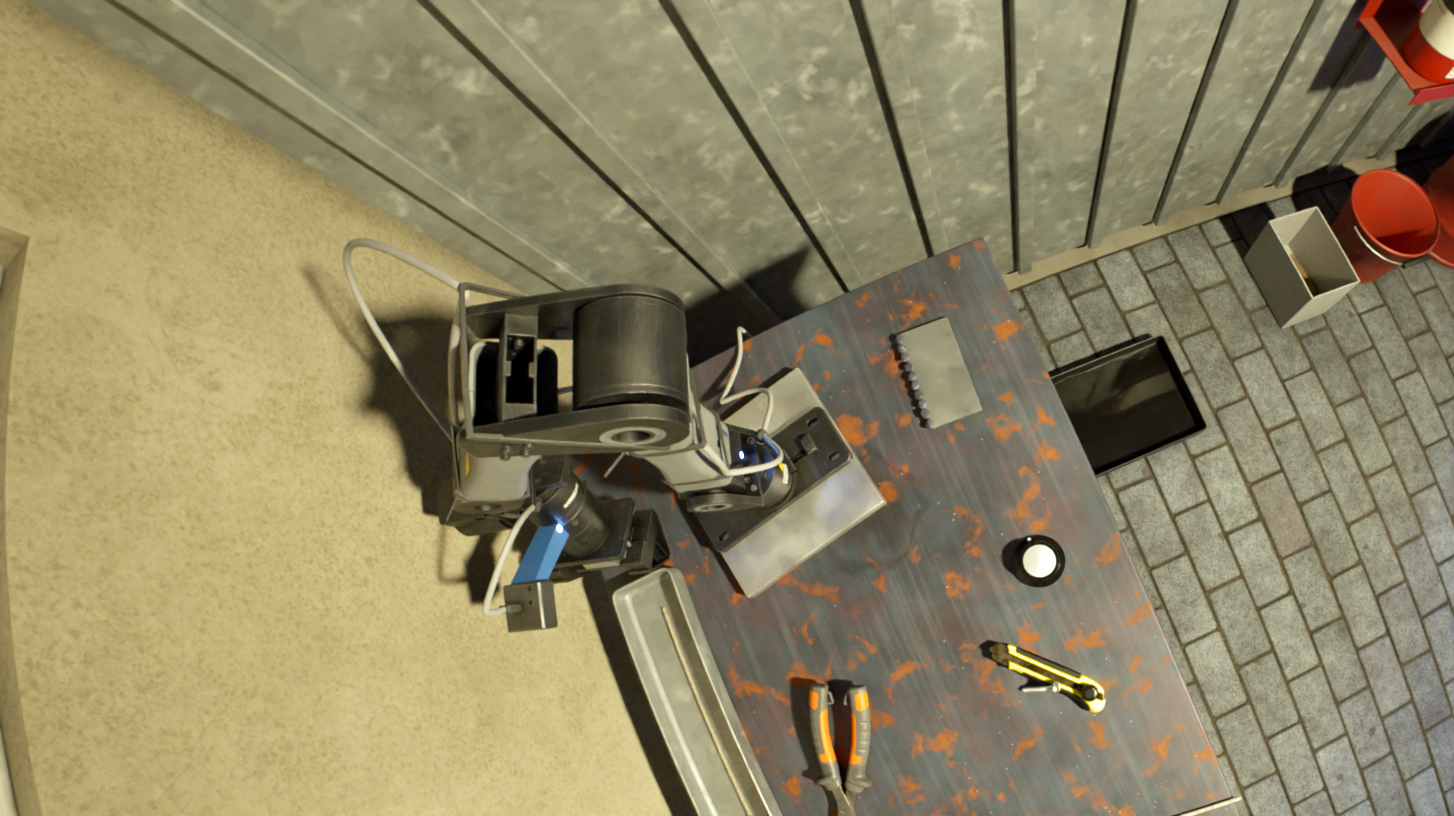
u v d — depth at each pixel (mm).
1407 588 1478
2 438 139
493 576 401
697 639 651
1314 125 1245
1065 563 684
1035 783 663
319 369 391
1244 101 1094
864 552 685
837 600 680
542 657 592
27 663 133
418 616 441
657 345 294
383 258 496
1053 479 692
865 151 870
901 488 691
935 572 683
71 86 167
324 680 324
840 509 670
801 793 660
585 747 599
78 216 181
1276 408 1517
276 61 289
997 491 691
